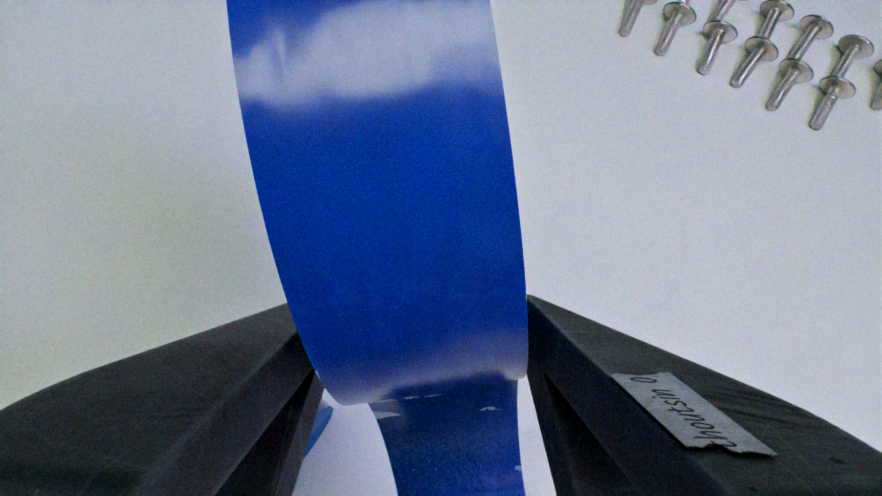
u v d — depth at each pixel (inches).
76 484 2.11
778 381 12.19
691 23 14.76
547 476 11.18
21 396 10.84
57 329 11.28
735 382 3.26
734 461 2.46
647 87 14.32
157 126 12.85
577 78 14.23
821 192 13.78
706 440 2.59
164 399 2.75
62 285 11.56
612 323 12.28
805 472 2.38
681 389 3.11
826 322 12.71
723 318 12.54
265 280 11.94
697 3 15.33
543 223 12.89
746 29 15.19
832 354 12.49
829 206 13.67
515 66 14.18
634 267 12.74
